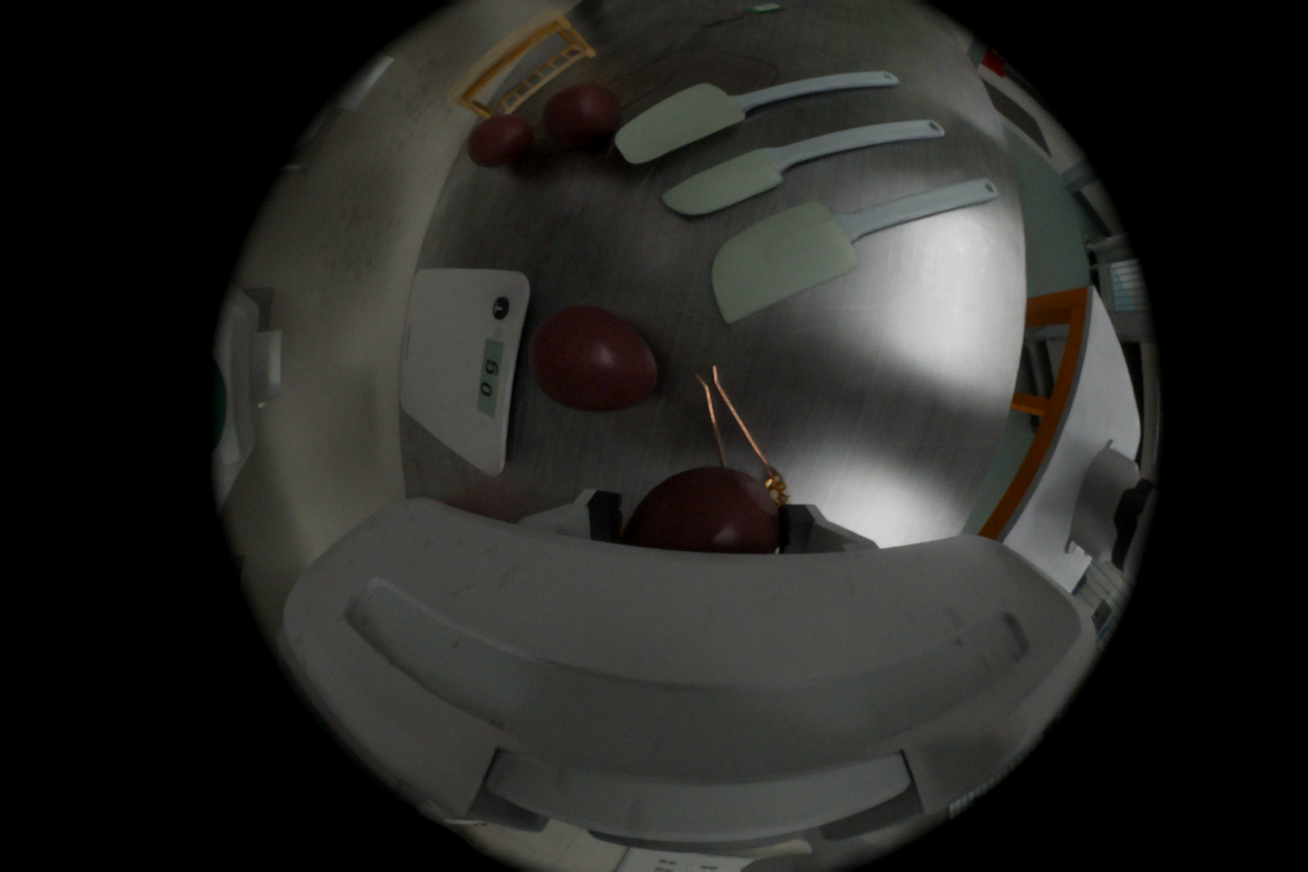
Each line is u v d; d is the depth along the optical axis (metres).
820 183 0.145
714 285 0.169
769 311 0.170
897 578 0.054
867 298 0.153
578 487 0.225
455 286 0.211
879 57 0.086
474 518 0.068
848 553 0.068
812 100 0.127
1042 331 0.572
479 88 0.120
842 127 0.128
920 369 0.150
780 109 0.136
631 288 0.189
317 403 0.164
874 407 0.162
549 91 0.173
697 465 0.197
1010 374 0.127
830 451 0.174
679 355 0.188
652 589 0.055
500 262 0.214
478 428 0.224
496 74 0.115
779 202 0.155
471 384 0.219
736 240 0.160
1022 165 0.410
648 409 0.199
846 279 0.154
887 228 0.139
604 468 0.215
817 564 0.063
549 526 0.085
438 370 0.232
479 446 0.227
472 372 0.217
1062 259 0.475
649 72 0.149
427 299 0.227
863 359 0.160
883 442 0.164
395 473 0.311
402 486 0.327
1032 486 0.181
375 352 0.241
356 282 0.177
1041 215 0.469
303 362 0.132
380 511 0.056
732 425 0.187
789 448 0.180
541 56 0.162
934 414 0.151
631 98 0.159
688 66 0.140
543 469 0.232
